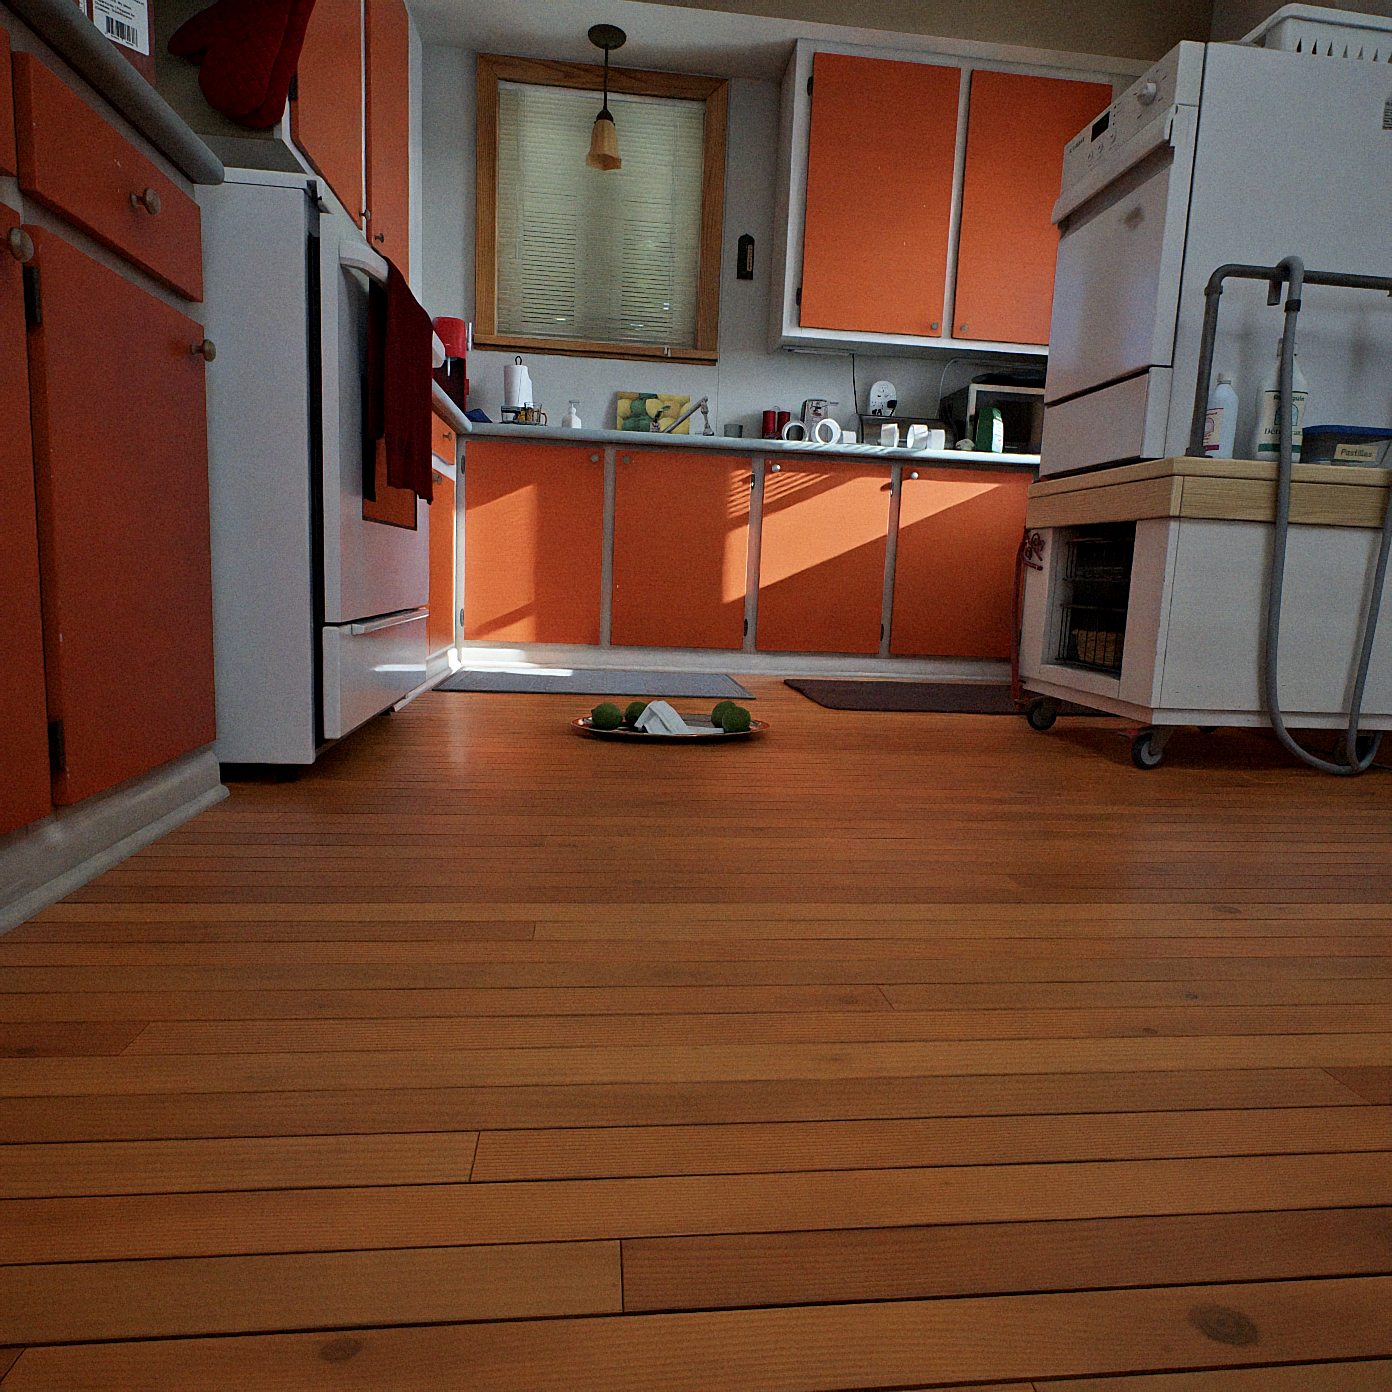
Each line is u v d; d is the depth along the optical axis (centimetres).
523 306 368.1
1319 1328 45.9
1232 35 327.5
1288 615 181.6
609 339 372.9
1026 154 346.3
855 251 344.2
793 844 125.2
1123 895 110.0
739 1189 54.5
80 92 98.6
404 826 125.9
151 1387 40.0
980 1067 69.4
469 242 359.4
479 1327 43.8
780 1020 75.4
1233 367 185.4
